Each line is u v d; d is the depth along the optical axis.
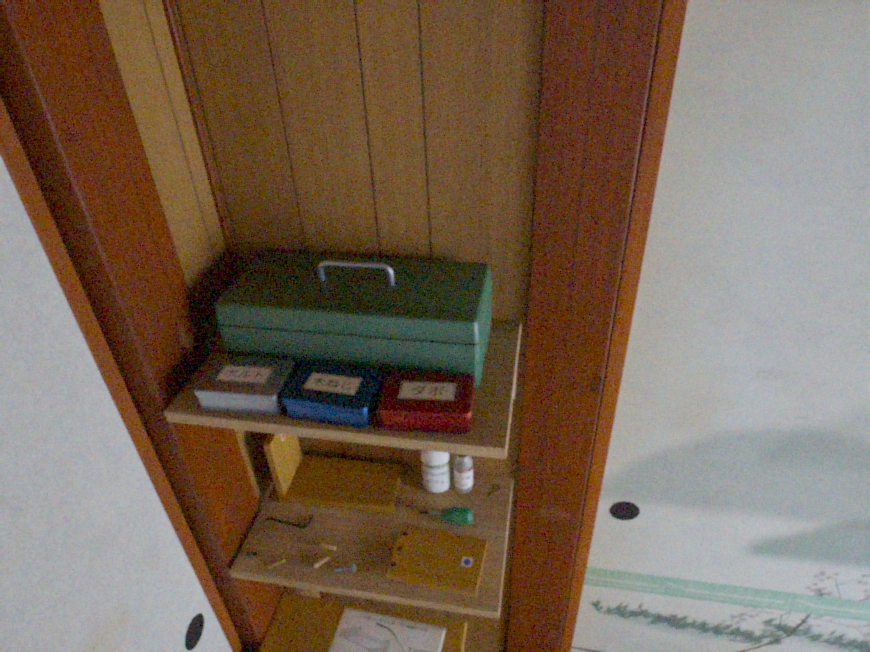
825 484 1.013
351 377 0.759
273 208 0.880
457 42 0.705
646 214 0.798
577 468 1.064
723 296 0.848
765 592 1.206
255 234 0.912
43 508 0.648
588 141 0.735
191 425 0.853
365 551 1.000
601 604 1.331
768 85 0.685
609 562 1.240
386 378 0.756
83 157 0.616
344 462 1.143
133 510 0.801
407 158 0.799
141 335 0.730
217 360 0.800
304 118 0.793
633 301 0.877
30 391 0.621
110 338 0.727
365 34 0.718
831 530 1.073
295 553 1.001
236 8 0.727
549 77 0.701
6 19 0.519
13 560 0.612
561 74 0.697
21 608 0.626
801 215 0.763
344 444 1.152
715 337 0.888
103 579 0.750
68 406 0.674
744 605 1.243
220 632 1.060
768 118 0.705
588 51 0.678
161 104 0.746
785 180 0.742
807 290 0.819
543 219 0.805
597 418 1.034
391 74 0.740
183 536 0.921
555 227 0.809
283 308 0.769
